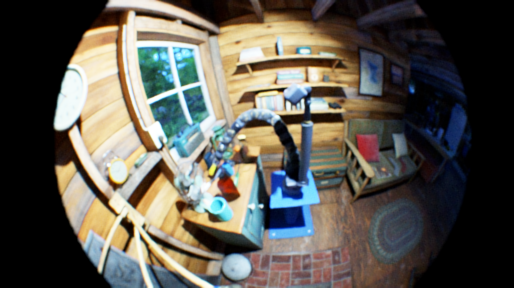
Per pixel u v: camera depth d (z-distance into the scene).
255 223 0.825
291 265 0.743
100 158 0.184
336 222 1.033
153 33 0.295
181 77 5.329
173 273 0.260
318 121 1.477
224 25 0.906
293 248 0.908
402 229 0.486
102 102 0.177
